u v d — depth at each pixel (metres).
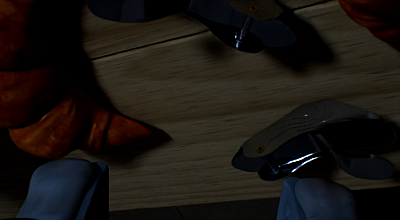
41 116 0.312
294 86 0.303
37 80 0.300
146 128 0.338
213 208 1.844
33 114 0.306
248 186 0.371
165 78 0.323
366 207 1.648
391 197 1.591
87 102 0.333
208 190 0.385
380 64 0.280
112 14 0.237
